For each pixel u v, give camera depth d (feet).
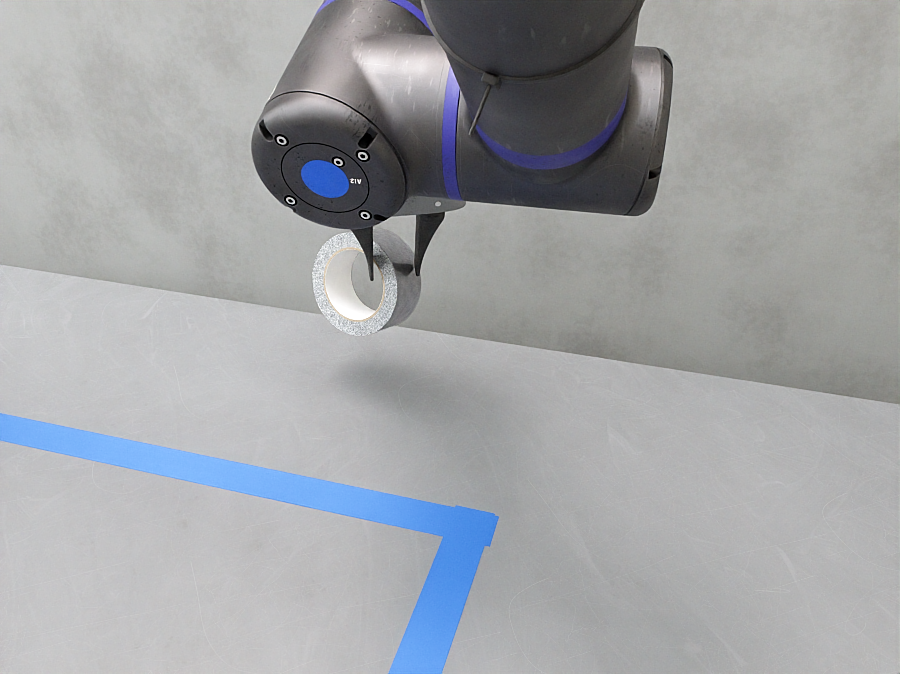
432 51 1.479
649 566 2.253
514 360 3.176
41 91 3.614
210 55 3.300
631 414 2.874
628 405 2.921
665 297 3.328
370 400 2.930
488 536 2.346
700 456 2.674
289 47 3.190
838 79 2.727
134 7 3.277
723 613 2.115
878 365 3.236
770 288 3.186
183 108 3.465
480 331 3.666
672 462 2.646
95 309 3.496
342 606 2.121
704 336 3.375
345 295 2.847
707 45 2.780
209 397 2.935
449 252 3.490
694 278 3.249
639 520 2.411
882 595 2.173
